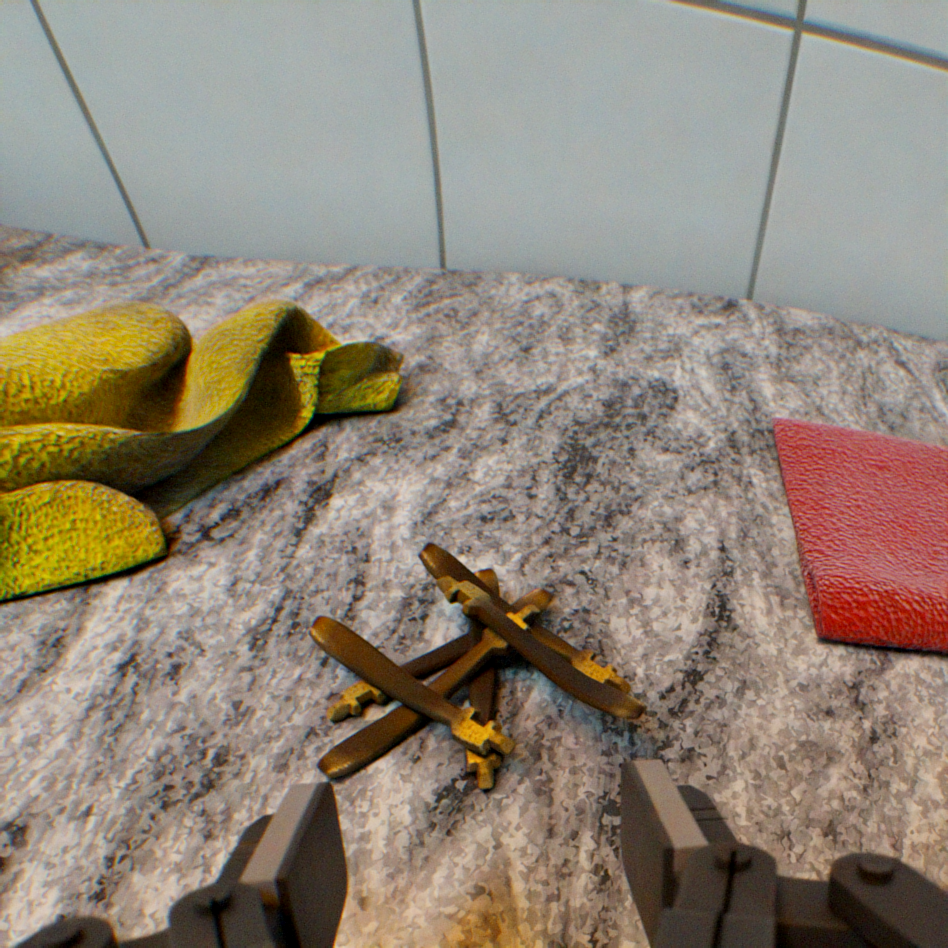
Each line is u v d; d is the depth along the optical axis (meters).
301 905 0.101
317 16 0.311
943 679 0.257
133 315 0.249
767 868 0.103
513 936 0.182
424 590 0.241
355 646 0.209
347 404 0.287
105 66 0.325
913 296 0.431
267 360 0.281
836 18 0.311
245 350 0.245
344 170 0.362
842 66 0.326
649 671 0.236
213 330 0.246
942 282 0.422
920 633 0.256
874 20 0.311
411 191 0.373
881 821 0.219
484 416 0.308
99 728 0.192
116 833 0.176
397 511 0.263
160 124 0.342
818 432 0.325
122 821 0.178
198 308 0.346
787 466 0.309
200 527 0.245
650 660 0.239
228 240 0.387
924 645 0.257
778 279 0.426
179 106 0.336
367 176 0.365
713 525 0.284
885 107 0.341
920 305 0.436
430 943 0.177
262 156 0.354
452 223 0.390
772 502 0.299
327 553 0.245
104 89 0.332
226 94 0.333
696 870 0.101
